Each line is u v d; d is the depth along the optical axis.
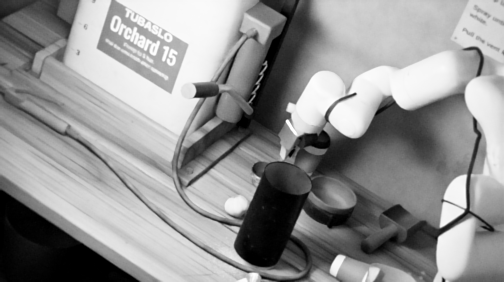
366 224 2.851
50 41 3.005
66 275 3.100
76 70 2.816
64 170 2.642
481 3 2.660
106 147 2.757
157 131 2.741
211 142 2.853
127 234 2.550
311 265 2.653
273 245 2.569
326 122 2.717
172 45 2.665
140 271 2.492
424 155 2.875
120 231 2.550
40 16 3.077
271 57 2.843
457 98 2.783
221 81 2.768
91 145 2.705
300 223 2.772
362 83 2.674
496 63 2.507
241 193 2.786
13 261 3.034
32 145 2.674
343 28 2.845
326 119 2.697
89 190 2.618
